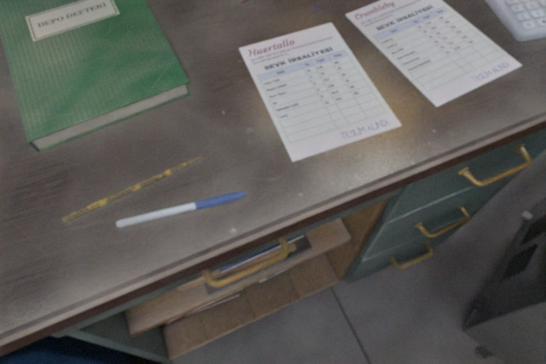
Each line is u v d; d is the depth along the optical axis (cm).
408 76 51.4
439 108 48.7
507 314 76.7
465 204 81.0
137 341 78.2
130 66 50.2
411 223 76.3
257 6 59.4
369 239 78.3
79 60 50.9
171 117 48.9
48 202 43.2
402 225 74.6
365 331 106.1
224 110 49.3
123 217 42.0
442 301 109.7
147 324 75.4
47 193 43.7
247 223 41.3
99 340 61.9
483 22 56.5
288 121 48.1
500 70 51.5
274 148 46.2
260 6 59.4
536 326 72.9
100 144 47.0
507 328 80.3
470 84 50.4
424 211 72.4
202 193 43.3
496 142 47.2
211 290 76.7
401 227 75.7
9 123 48.9
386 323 107.1
